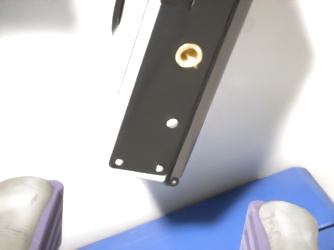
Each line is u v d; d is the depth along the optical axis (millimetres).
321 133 339
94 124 270
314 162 350
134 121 240
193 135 248
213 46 228
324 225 302
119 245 345
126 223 354
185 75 233
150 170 254
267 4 292
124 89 234
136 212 351
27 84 297
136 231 349
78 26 284
